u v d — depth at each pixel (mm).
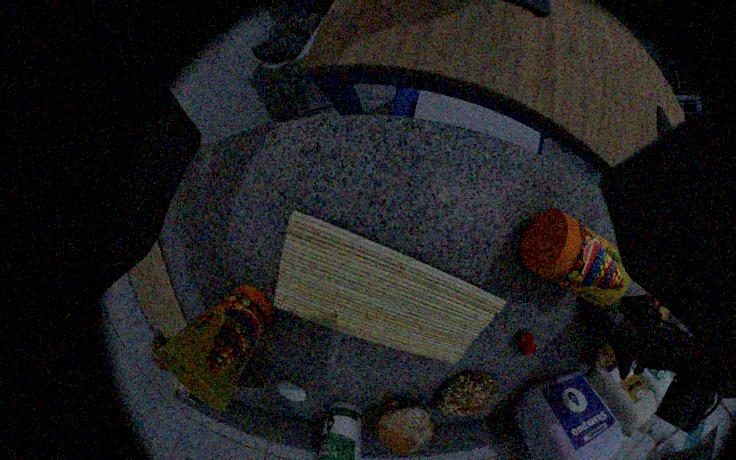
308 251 150
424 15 62
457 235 177
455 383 267
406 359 246
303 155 118
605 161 160
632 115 116
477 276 201
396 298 190
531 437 289
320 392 264
